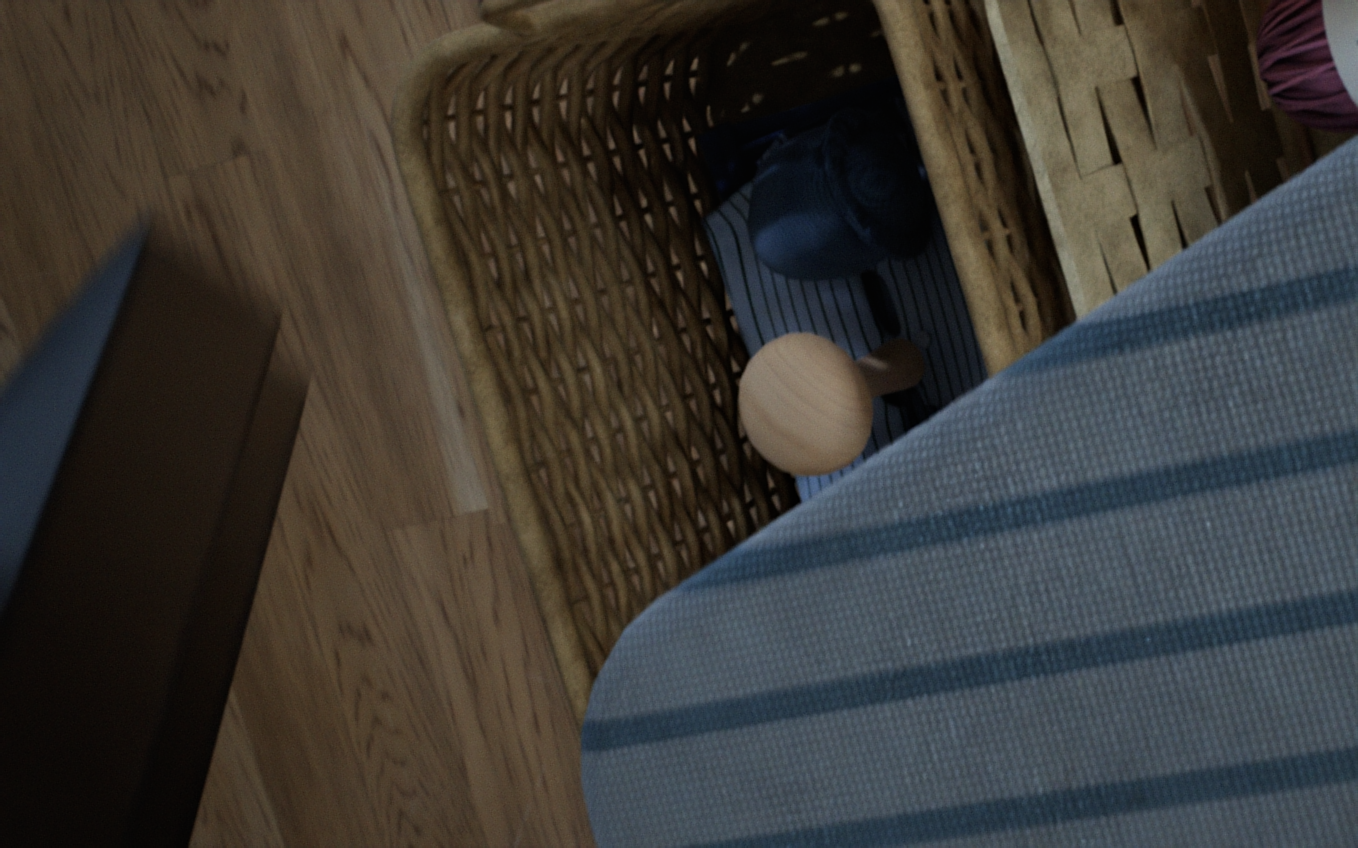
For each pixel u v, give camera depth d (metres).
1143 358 0.674
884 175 1.613
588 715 0.764
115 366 0.113
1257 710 0.680
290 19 1.913
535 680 1.938
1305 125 1.626
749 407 1.618
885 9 1.492
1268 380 0.662
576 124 1.715
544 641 1.929
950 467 0.701
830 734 0.730
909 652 0.716
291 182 1.940
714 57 1.780
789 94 1.763
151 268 0.119
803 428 1.603
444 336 1.913
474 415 1.916
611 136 1.735
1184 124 1.592
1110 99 1.552
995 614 0.704
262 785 2.056
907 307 1.704
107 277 0.122
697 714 0.746
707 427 1.750
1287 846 0.683
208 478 0.111
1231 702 0.682
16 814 0.092
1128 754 0.696
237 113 1.947
